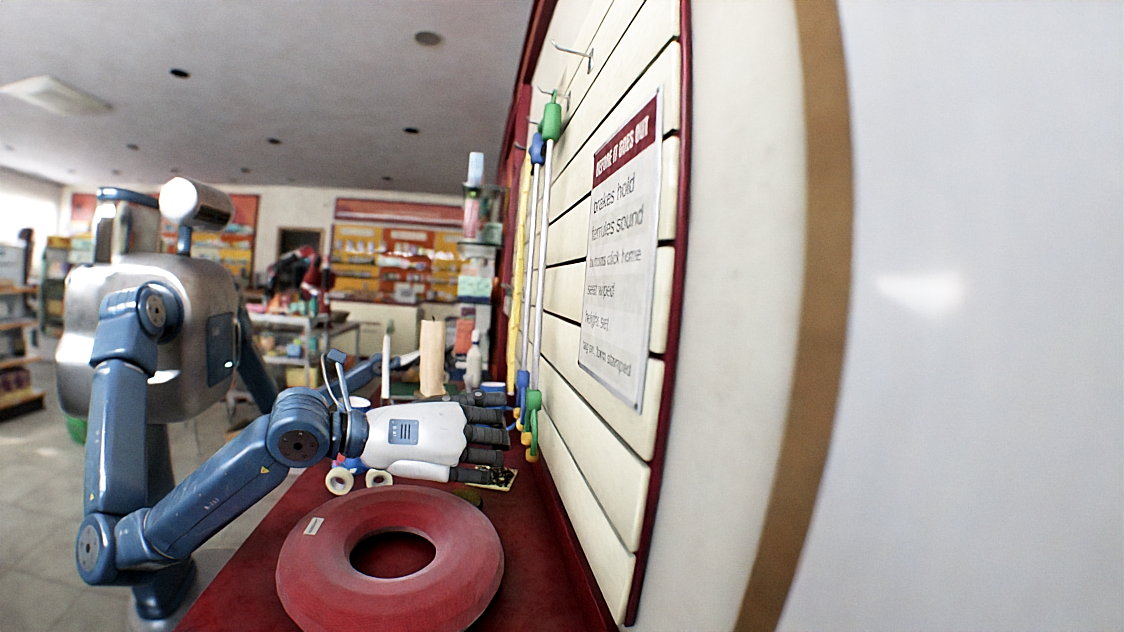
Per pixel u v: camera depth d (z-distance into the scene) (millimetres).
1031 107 68
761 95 238
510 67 2785
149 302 586
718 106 291
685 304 336
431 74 2905
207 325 780
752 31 242
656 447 341
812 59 170
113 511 376
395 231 7442
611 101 502
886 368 125
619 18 479
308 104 3363
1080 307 59
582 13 816
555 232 833
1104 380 51
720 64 286
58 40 1459
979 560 75
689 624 262
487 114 3702
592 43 620
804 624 136
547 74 1325
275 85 2900
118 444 429
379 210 7364
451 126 4042
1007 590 63
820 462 159
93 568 303
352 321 4323
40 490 1117
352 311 5500
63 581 756
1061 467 59
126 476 418
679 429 327
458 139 4443
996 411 81
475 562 486
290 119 3700
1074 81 53
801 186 205
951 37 90
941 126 101
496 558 515
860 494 127
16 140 2768
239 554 463
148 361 561
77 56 1725
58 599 675
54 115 2493
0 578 568
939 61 97
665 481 339
